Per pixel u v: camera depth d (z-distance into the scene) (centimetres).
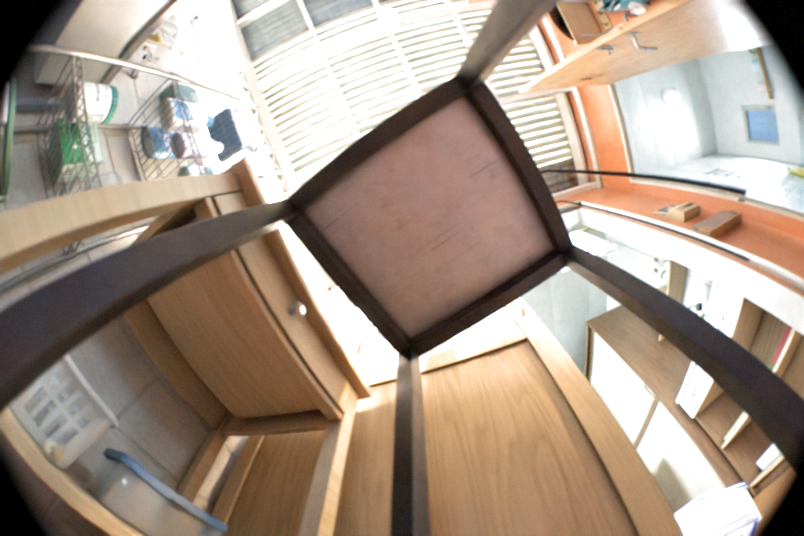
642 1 47.5
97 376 33.4
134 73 48.8
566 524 25.4
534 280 51.2
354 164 43.3
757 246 43.2
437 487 42.1
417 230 51.4
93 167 35.1
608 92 124.7
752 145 87.0
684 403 87.5
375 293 56.8
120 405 36.7
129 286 13.0
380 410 68.4
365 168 46.9
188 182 30.3
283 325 45.1
